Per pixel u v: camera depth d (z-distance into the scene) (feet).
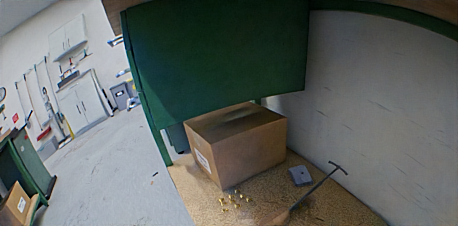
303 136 2.814
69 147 5.645
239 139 2.135
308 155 2.956
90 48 4.163
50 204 3.402
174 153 4.225
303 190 2.535
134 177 3.745
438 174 1.439
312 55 1.830
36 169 3.012
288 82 1.771
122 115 6.792
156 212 3.105
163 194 3.371
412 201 1.831
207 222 2.224
